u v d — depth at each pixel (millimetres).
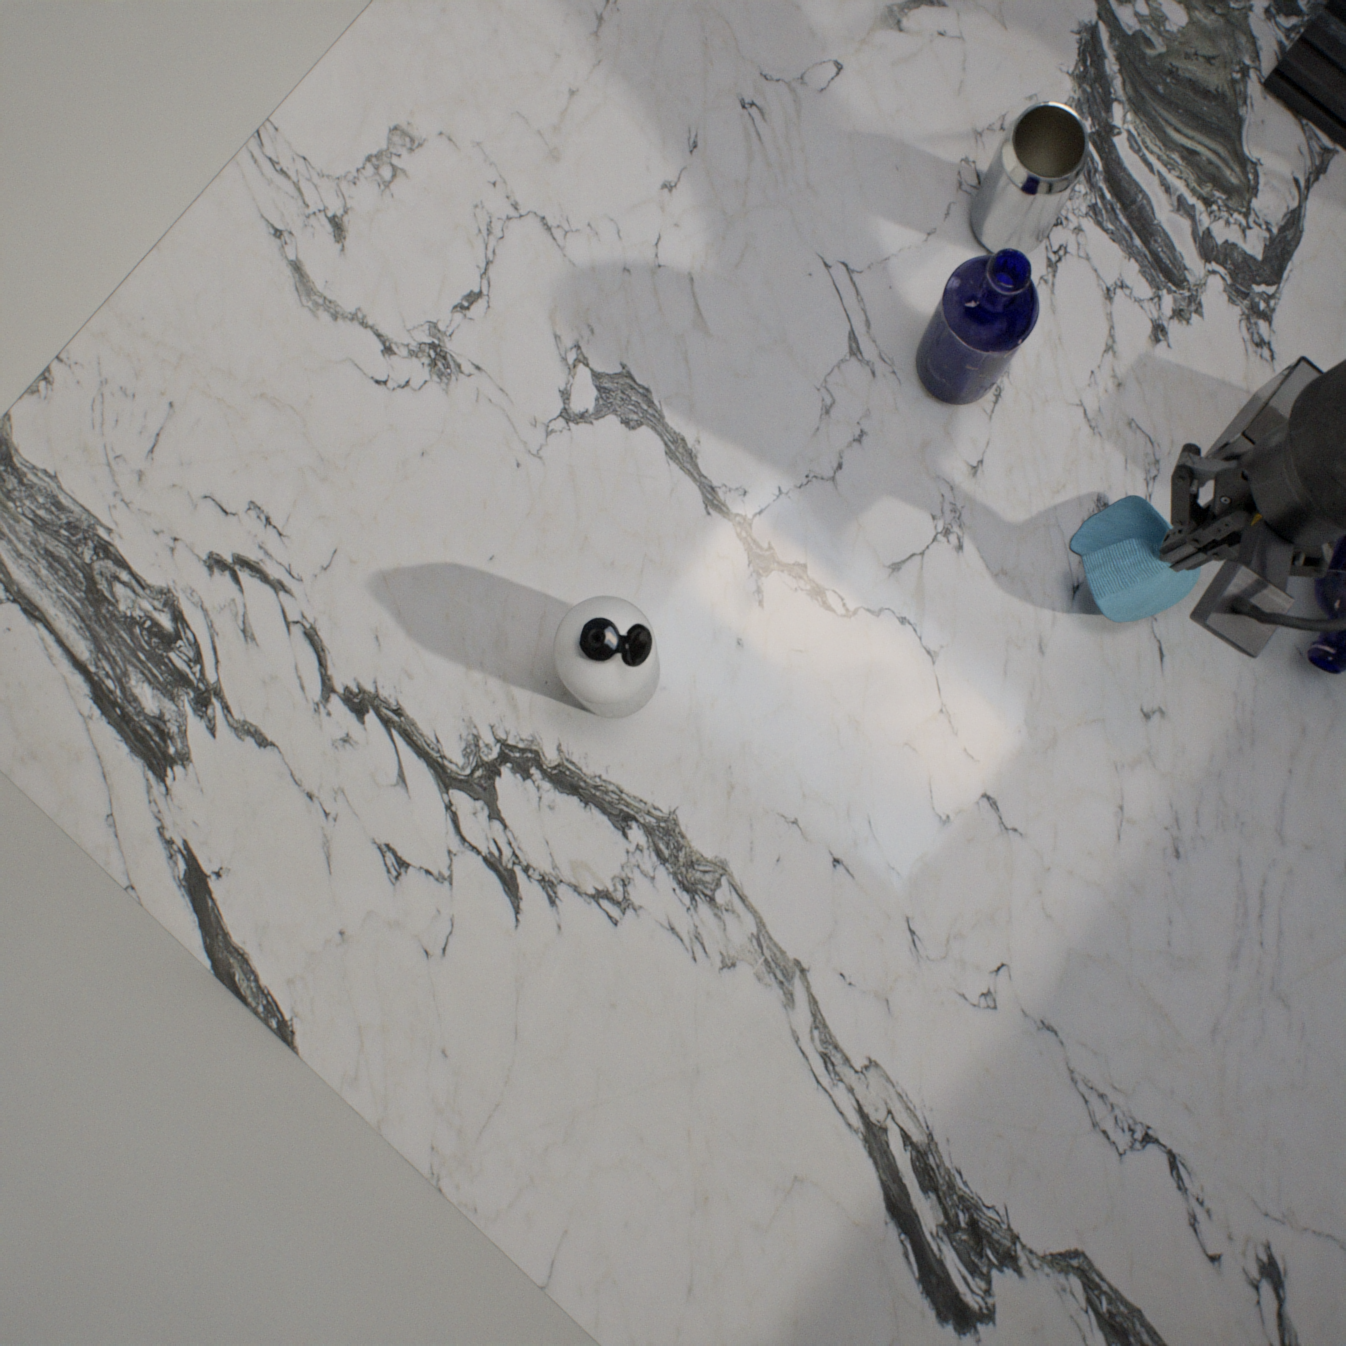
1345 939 960
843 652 989
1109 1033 952
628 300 1024
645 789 976
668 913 964
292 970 960
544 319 1023
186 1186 679
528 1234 936
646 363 1018
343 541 1001
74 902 878
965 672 986
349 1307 702
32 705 986
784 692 985
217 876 969
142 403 1015
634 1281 932
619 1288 931
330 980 959
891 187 1035
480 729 982
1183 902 964
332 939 963
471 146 1041
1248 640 766
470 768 978
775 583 995
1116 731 980
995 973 958
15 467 1009
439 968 960
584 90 1047
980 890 966
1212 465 806
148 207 995
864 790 975
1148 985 957
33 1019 704
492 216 1033
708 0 1056
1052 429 1010
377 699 985
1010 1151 942
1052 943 961
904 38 1051
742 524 1001
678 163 1039
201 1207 673
